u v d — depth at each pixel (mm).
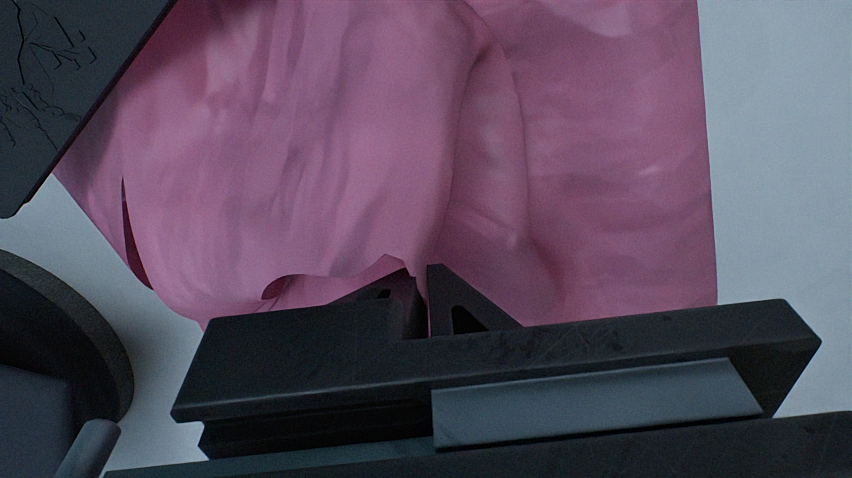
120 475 64
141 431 382
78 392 306
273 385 63
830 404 309
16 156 176
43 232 299
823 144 234
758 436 51
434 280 114
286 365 65
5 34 155
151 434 382
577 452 52
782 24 212
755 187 247
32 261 311
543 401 59
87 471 62
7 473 255
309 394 62
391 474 52
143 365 347
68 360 302
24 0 150
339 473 53
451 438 57
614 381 61
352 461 62
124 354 339
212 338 71
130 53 155
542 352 62
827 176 241
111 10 149
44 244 304
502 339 65
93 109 173
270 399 62
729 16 212
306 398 62
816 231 255
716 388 58
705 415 56
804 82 222
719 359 61
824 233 255
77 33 153
